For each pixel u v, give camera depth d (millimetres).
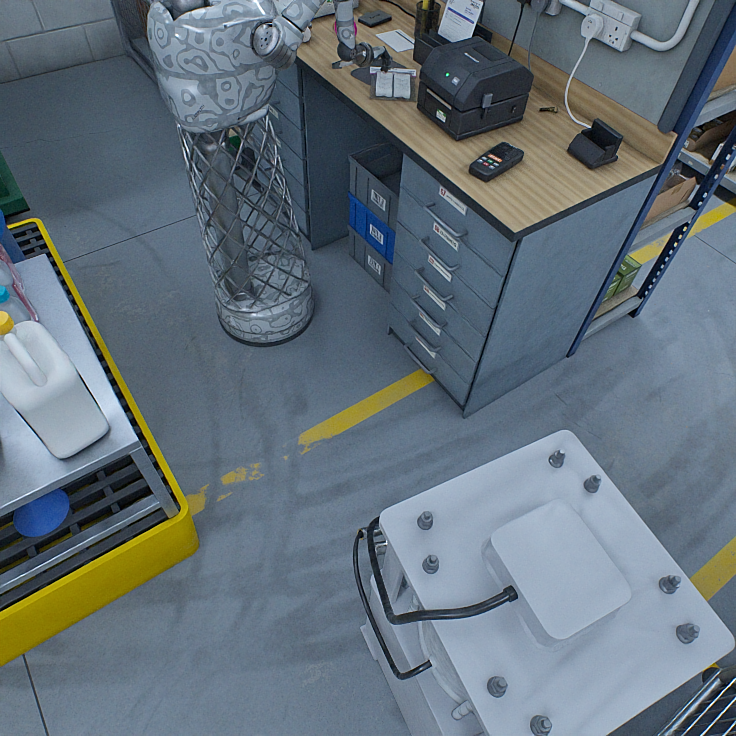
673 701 1593
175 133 3205
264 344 2281
